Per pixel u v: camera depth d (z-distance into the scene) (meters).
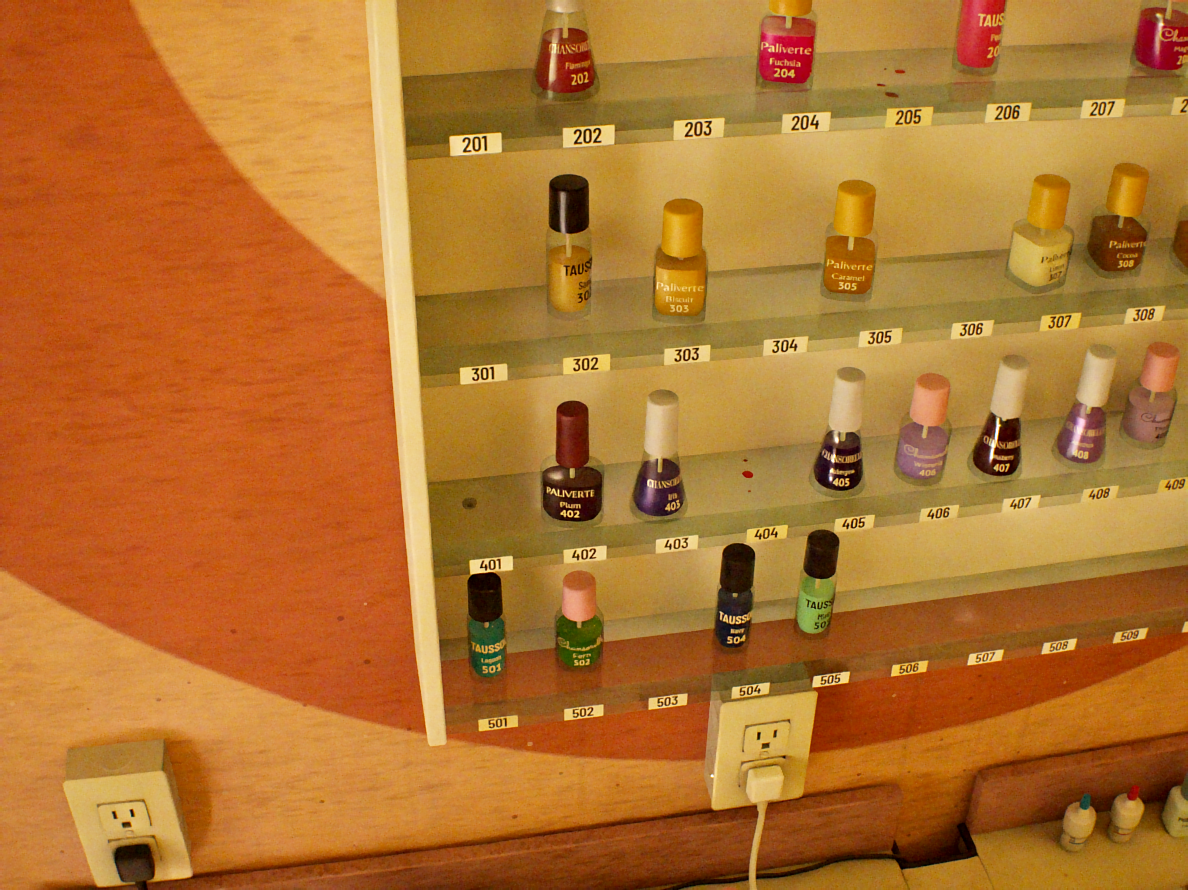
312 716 1.079
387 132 0.730
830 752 1.209
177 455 0.927
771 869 1.248
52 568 0.960
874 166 0.882
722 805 1.168
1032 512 1.072
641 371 0.937
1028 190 0.911
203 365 0.894
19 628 0.983
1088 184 0.916
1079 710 1.242
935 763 1.245
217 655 1.029
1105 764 1.255
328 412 0.930
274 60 0.793
